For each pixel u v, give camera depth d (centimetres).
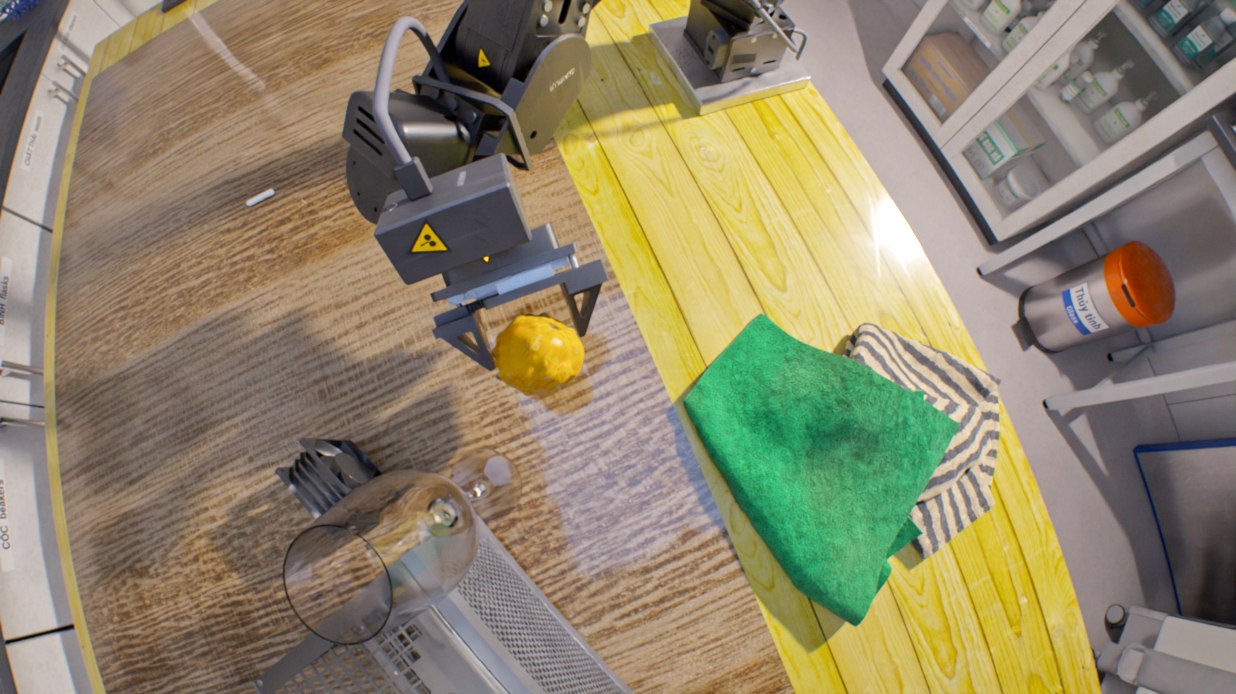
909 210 141.1
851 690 34.8
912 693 34.4
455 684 23.7
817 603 37.0
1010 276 135.2
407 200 19.9
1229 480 83.7
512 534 38.8
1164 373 111.8
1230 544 83.4
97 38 72.0
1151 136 72.1
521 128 25.4
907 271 45.0
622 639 36.5
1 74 59.9
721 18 43.4
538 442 40.8
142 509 38.6
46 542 43.2
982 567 37.3
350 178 25.0
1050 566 36.9
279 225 46.8
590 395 41.9
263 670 35.0
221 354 43.0
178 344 43.3
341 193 47.7
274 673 23.8
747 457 38.2
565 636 33.9
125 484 39.2
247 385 42.2
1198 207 87.1
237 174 48.9
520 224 19.8
